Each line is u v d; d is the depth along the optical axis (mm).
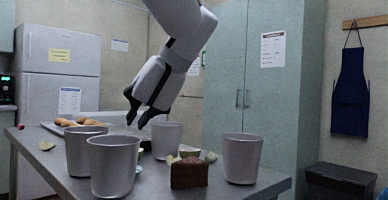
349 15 2048
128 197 605
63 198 655
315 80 2079
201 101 3244
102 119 2367
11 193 1414
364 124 1901
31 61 2424
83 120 1586
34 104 2454
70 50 2662
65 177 714
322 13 2128
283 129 1970
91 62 2819
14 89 2639
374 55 1919
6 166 2443
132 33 3973
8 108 2404
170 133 908
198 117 3276
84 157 706
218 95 2462
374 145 1905
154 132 917
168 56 530
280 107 1993
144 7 4106
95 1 3554
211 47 2545
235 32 2332
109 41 3718
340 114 2030
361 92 1911
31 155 928
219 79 2458
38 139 1169
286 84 1961
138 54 4062
